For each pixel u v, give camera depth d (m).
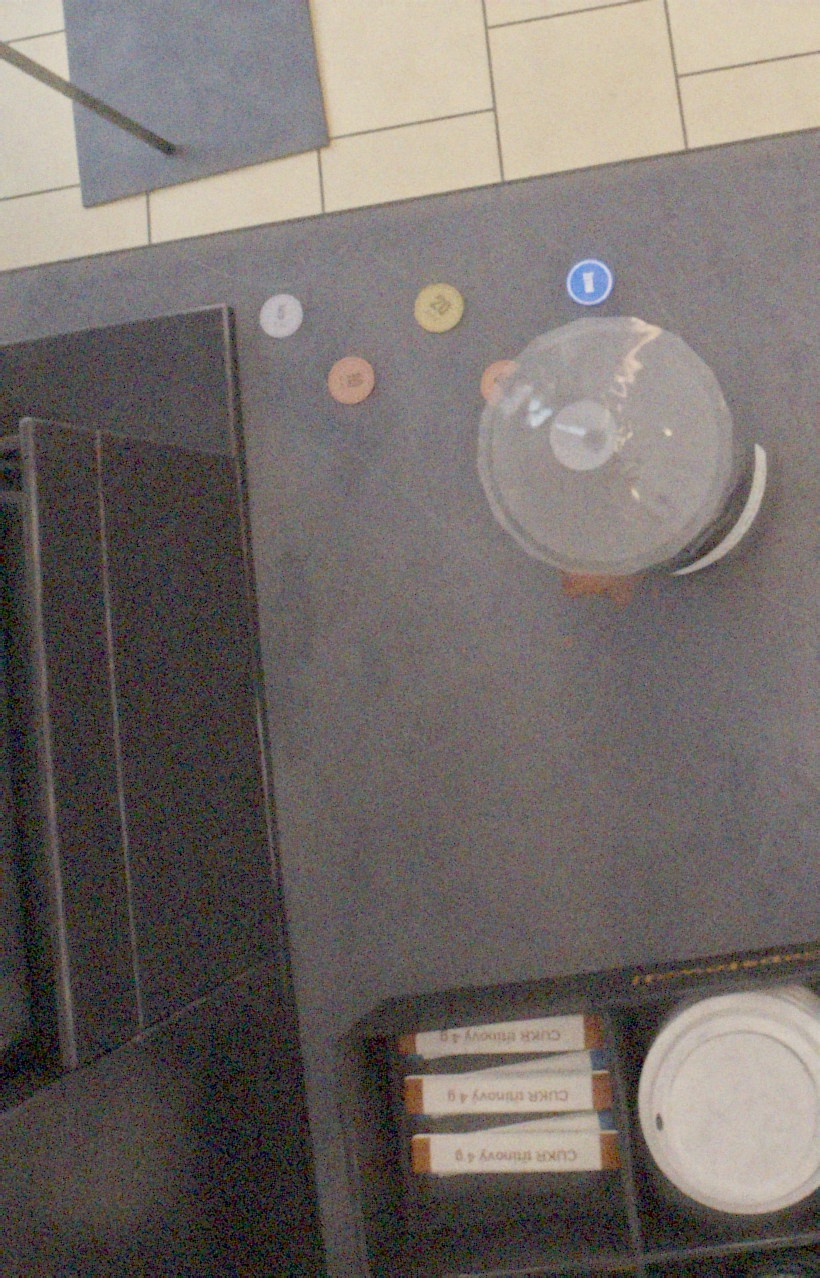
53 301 0.774
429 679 0.714
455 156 1.729
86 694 0.555
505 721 0.707
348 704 0.714
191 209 1.739
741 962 0.651
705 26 1.742
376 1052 0.658
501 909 0.687
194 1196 0.554
